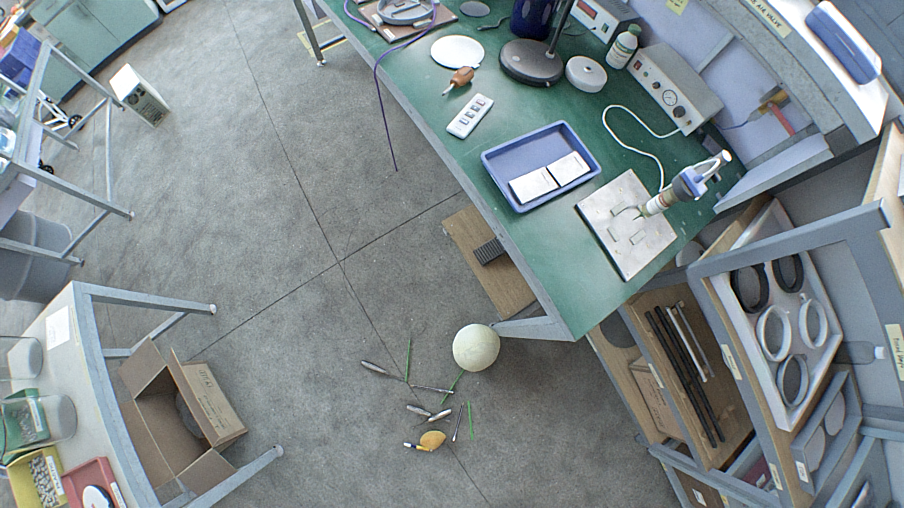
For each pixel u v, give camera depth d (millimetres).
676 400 740
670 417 896
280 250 1315
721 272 434
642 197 521
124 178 1427
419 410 1148
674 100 543
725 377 748
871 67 172
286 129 1459
